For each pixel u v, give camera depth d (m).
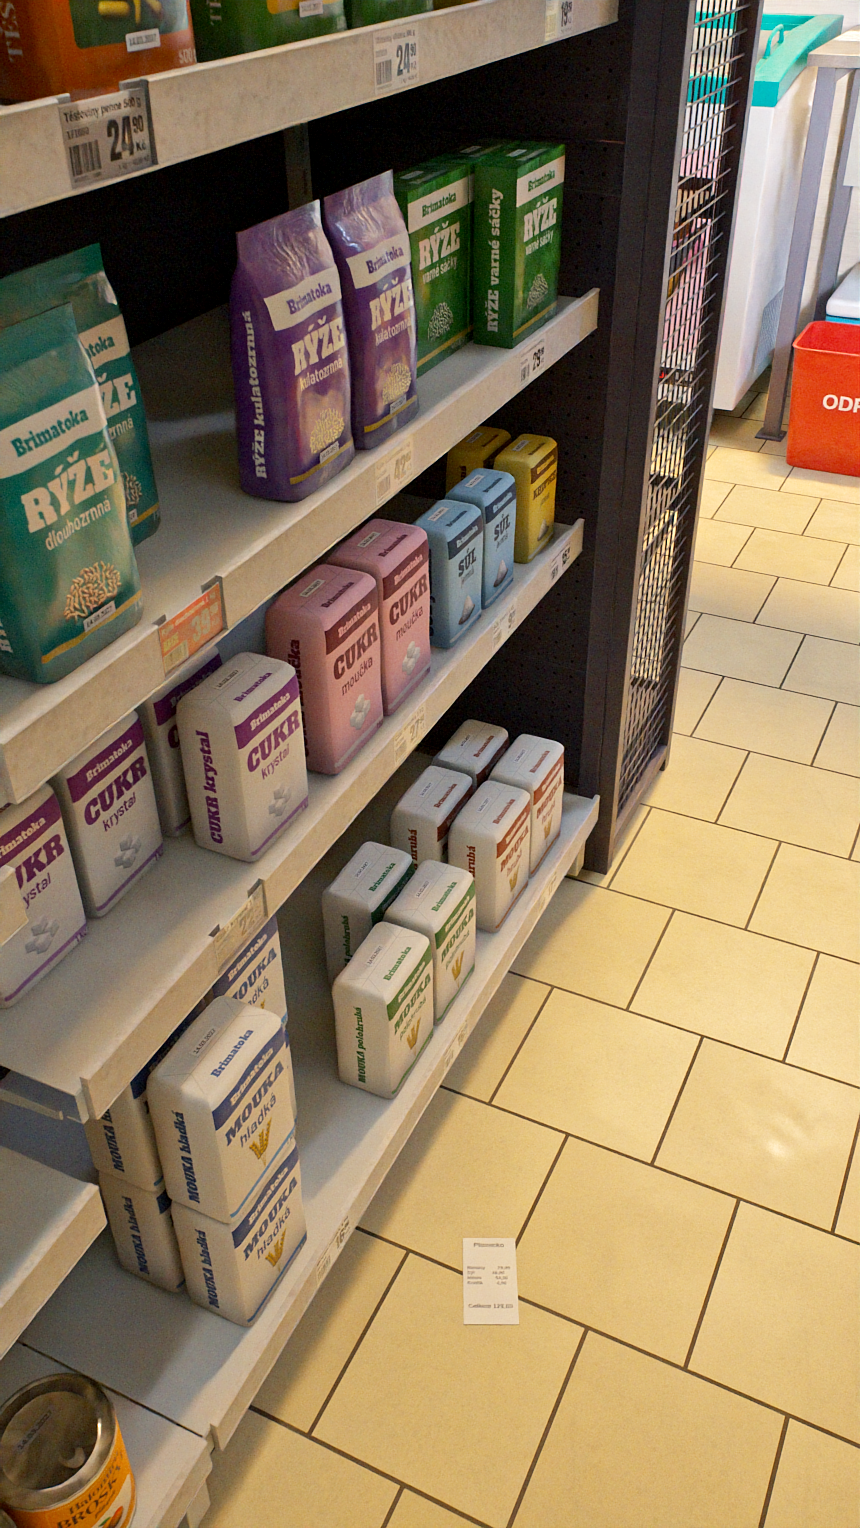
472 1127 1.528
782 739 2.191
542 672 1.792
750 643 2.458
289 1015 1.490
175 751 1.051
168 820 1.081
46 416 0.722
